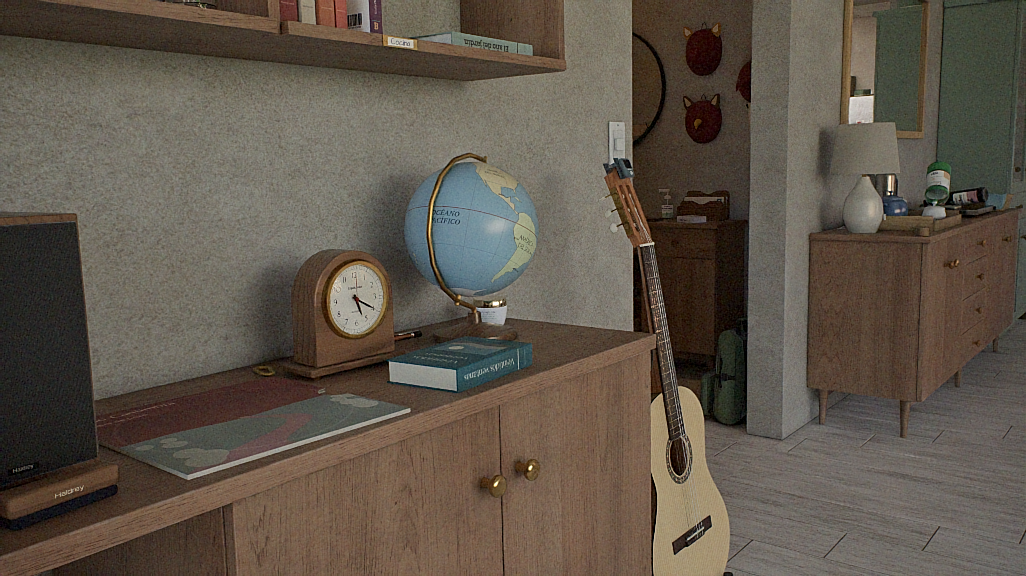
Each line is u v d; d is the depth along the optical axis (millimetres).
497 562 1329
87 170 1242
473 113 1884
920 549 2496
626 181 1975
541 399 1393
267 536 988
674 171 4721
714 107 4509
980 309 4036
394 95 1697
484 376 1308
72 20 1044
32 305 903
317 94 1551
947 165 4076
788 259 3404
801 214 3482
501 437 1317
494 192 1528
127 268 1297
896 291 3390
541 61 1619
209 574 992
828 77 3618
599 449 1542
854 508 2792
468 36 1498
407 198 1743
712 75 4524
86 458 959
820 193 3639
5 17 1020
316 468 1022
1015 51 4838
